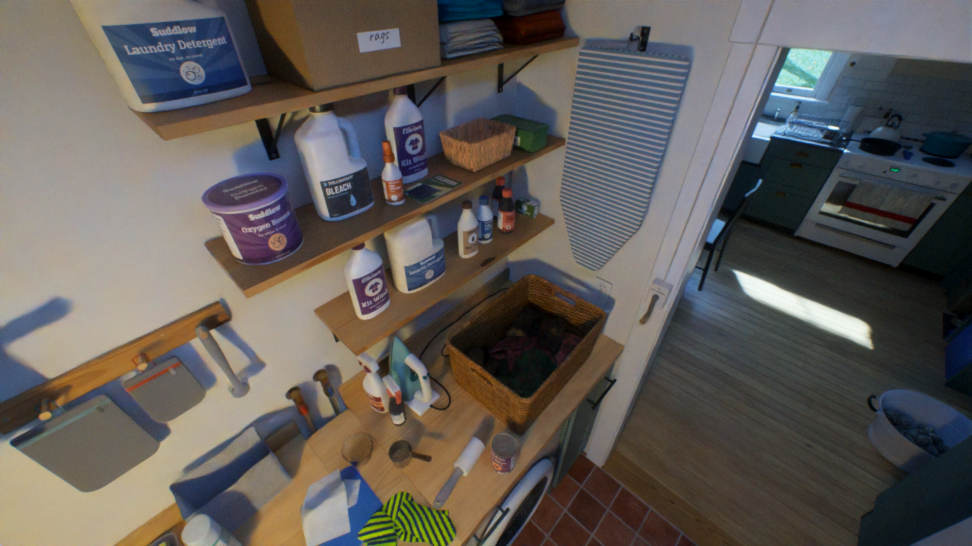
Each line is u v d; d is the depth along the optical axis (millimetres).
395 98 930
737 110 913
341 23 632
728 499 1916
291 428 1226
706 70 936
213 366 960
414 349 1540
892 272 3304
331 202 849
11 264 627
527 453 1204
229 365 924
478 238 1353
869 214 3173
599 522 1845
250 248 728
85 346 748
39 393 713
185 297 843
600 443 1939
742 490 1948
